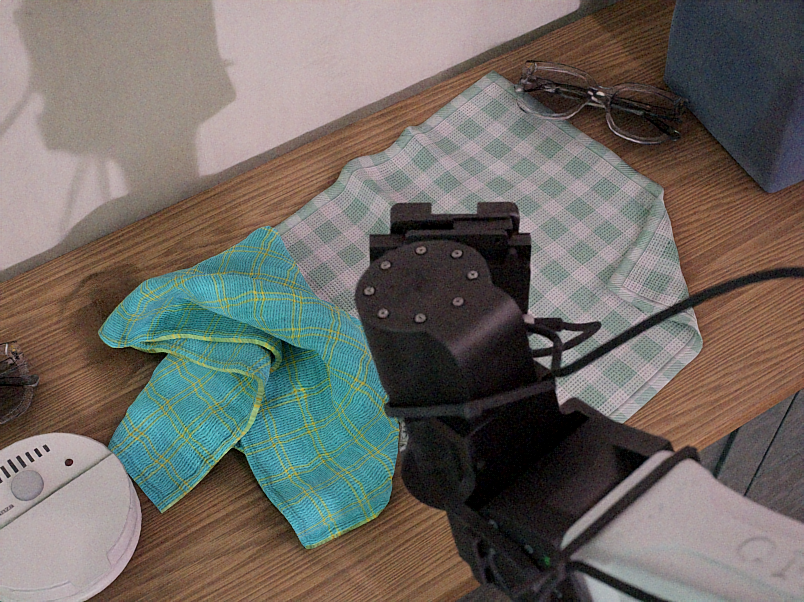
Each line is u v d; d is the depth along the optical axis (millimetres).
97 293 938
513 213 603
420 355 484
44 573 766
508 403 496
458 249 508
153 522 827
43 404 881
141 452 846
